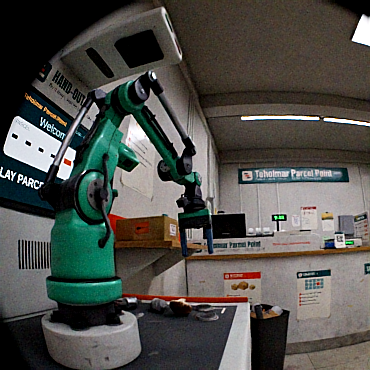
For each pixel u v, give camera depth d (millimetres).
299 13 1176
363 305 1754
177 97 1692
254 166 4277
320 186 4146
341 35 1349
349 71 1889
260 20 1325
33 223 347
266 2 1087
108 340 197
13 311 250
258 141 3982
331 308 1780
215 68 2042
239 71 2112
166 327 375
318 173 4153
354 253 1808
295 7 1107
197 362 240
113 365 194
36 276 344
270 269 1855
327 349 1741
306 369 1444
